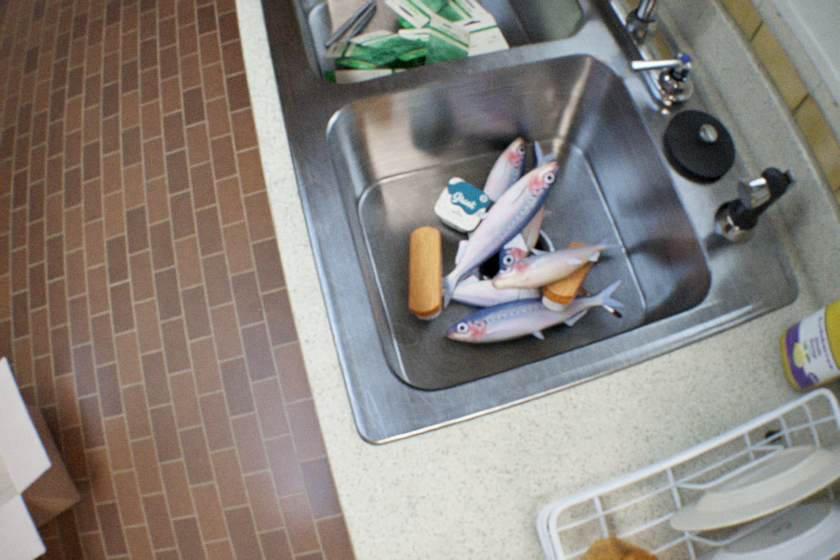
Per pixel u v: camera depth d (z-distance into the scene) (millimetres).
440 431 623
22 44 2034
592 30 794
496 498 597
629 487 595
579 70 807
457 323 834
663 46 759
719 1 695
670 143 716
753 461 526
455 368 836
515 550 578
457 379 831
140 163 1800
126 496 1458
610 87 797
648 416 620
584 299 816
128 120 1860
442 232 904
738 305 655
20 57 2008
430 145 888
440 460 613
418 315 825
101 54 1974
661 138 732
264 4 823
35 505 1274
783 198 680
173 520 1438
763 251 677
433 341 850
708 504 467
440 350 845
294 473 1481
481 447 616
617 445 611
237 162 1786
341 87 767
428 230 869
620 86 772
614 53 780
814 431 531
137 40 1985
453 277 853
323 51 1026
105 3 2072
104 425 1524
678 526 470
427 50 947
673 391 628
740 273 669
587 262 834
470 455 614
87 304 1645
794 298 654
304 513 1446
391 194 927
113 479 1473
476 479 605
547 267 766
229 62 1921
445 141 889
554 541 467
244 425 1524
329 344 657
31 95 1932
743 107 711
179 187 1764
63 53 1993
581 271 818
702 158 705
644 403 625
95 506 1446
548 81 819
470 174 935
